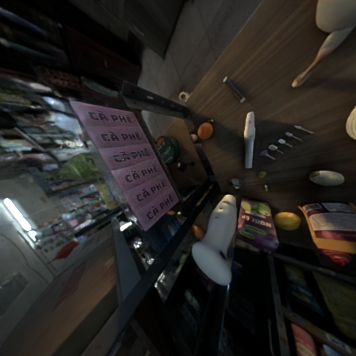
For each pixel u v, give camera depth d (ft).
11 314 3.688
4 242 4.730
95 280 0.830
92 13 3.611
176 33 3.427
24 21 2.520
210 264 0.426
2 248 4.533
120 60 4.380
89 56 3.853
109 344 0.374
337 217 0.681
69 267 1.316
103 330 0.424
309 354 1.583
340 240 0.602
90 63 4.049
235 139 1.101
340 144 0.679
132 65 4.755
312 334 1.691
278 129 0.847
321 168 0.777
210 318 0.891
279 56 0.698
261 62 0.762
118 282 0.646
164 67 4.247
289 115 0.776
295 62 0.667
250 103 0.899
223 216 0.659
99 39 3.700
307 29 0.596
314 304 2.010
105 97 5.621
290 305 2.574
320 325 2.181
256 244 0.834
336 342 1.536
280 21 0.643
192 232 1.437
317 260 2.645
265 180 1.068
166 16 2.986
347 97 0.598
